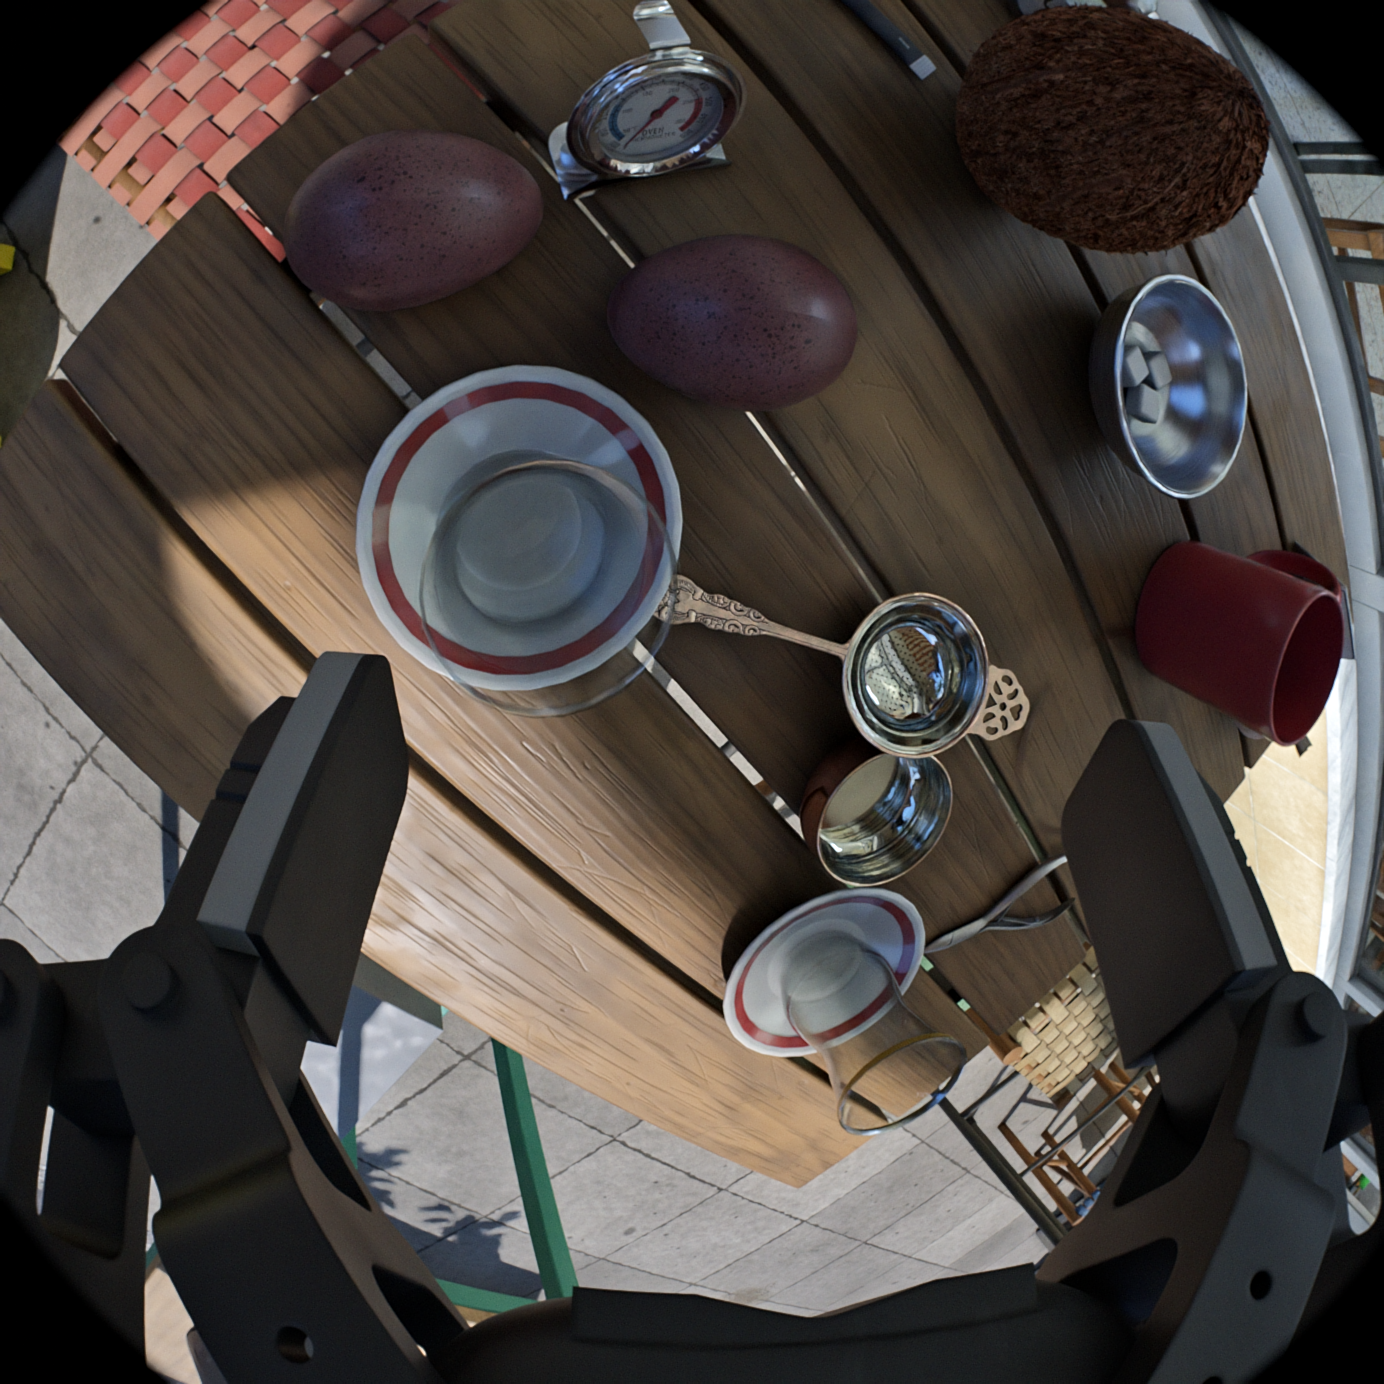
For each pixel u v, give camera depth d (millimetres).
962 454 303
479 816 307
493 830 309
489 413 232
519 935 323
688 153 211
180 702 240
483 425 235
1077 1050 1097
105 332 181
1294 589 285
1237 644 302
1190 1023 65
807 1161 464
